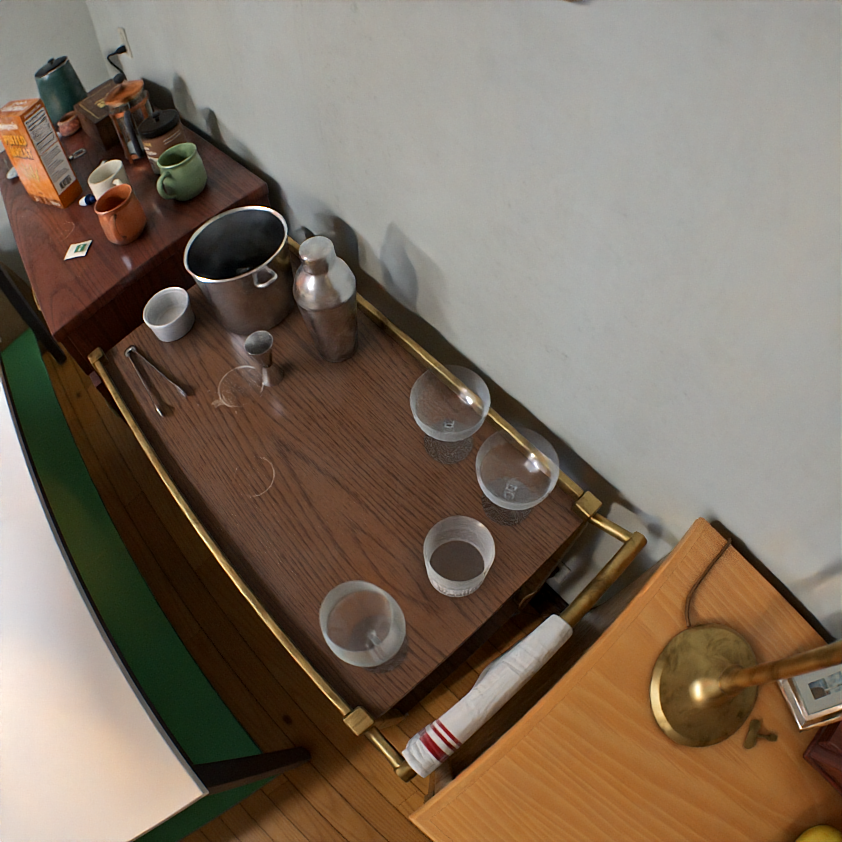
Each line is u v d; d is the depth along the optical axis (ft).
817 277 1.122
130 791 1.870
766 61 0.845
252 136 3.156
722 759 1.587
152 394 2.826
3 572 2.343
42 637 2.195
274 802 3.980
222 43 2.578
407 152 2.150
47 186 3.134
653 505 2.431
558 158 1.588
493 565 2.389
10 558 2.383
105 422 5.782
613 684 1.768
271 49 2.290
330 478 2.590
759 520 1.869
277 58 2.314
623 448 2.354
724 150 1.118
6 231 5.181
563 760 1.647
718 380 1.659
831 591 1.694
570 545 2.791
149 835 3.129
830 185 0.930
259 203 3.381
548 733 1.698
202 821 3.246
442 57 1.610
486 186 1.944
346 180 2.681
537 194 1.775
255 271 2.555
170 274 3.234
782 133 0.949
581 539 3.282
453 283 2.584
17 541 2.432
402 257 2.788
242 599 4.878
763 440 1.634
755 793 1.496
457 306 2.695
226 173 3.325
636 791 1.567
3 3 3.003
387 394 2.794
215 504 2.531
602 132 1.385
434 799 1.605
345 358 2.871
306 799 4.008
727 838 1.420
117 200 2.974
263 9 2.071
